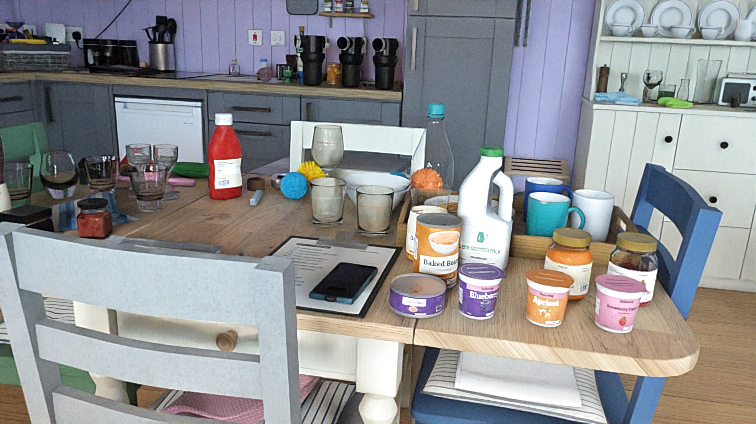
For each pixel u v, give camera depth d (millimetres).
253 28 3578
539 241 1144
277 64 3304
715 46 3102
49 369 830
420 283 927
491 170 1051
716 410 2010
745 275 2967
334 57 3527
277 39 3555
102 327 1011
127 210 1364
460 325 873
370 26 3440
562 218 1175
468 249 1084
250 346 985
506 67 2788
